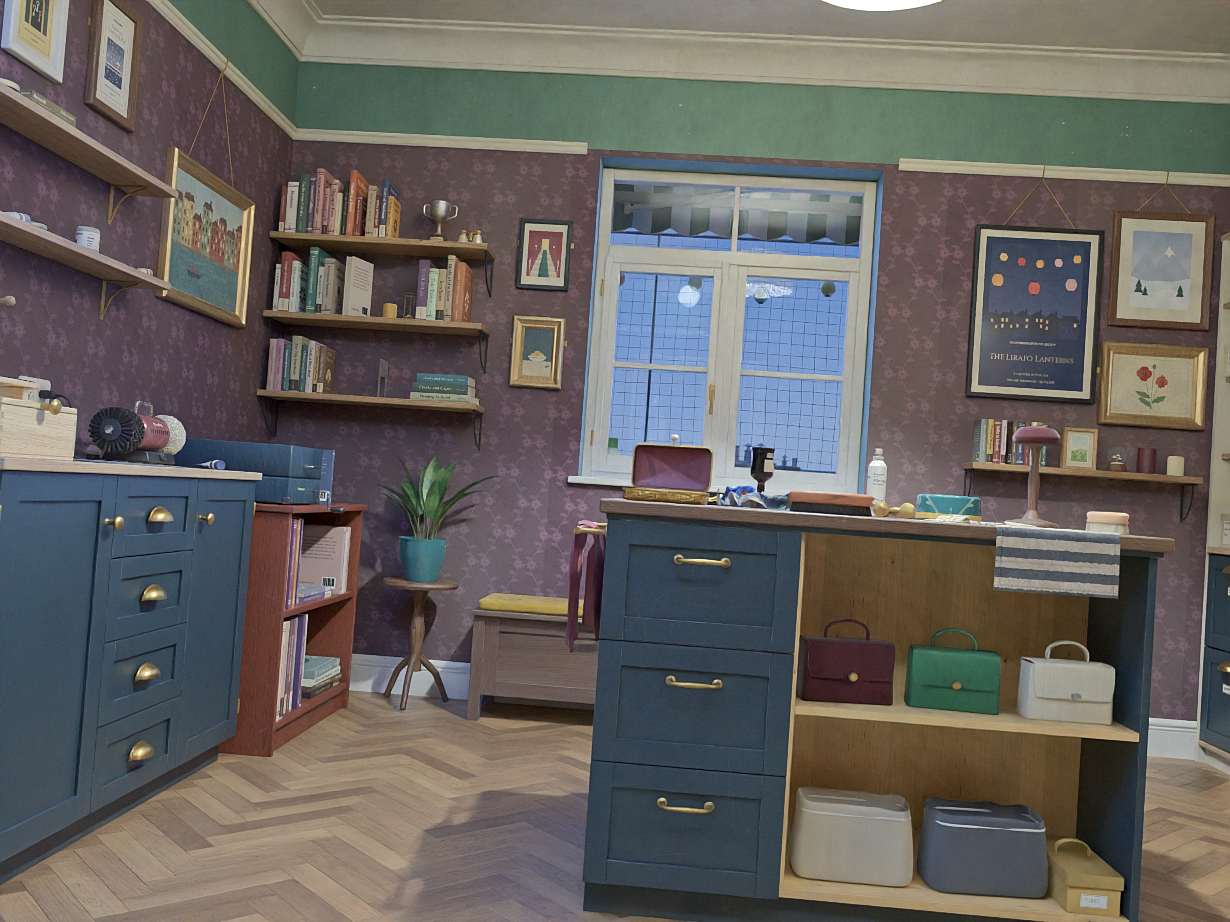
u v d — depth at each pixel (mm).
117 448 2898
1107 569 2175
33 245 2718
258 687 3345
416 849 2599
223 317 3927
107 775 2531
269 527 3360
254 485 3280
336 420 4529
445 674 4449
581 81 4516
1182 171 4356
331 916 2170
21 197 2754
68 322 3002
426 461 4501
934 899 2236
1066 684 2272
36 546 2184
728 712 2243
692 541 2251
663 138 4488
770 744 2228
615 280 4633
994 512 4354
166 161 3492
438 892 2337
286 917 2150
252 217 4132
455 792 3100
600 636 2256
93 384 3152
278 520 3359
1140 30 4081
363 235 4416
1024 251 4371
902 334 4400
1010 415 4364
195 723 2995
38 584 2200
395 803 2955
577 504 4457
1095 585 2175
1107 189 4371
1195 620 4293
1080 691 2272
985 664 2298
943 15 4071
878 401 4397
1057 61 4319
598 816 2244
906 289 4406
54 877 2271
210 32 3748
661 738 2249
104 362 3204
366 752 3479
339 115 4574
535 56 4502
